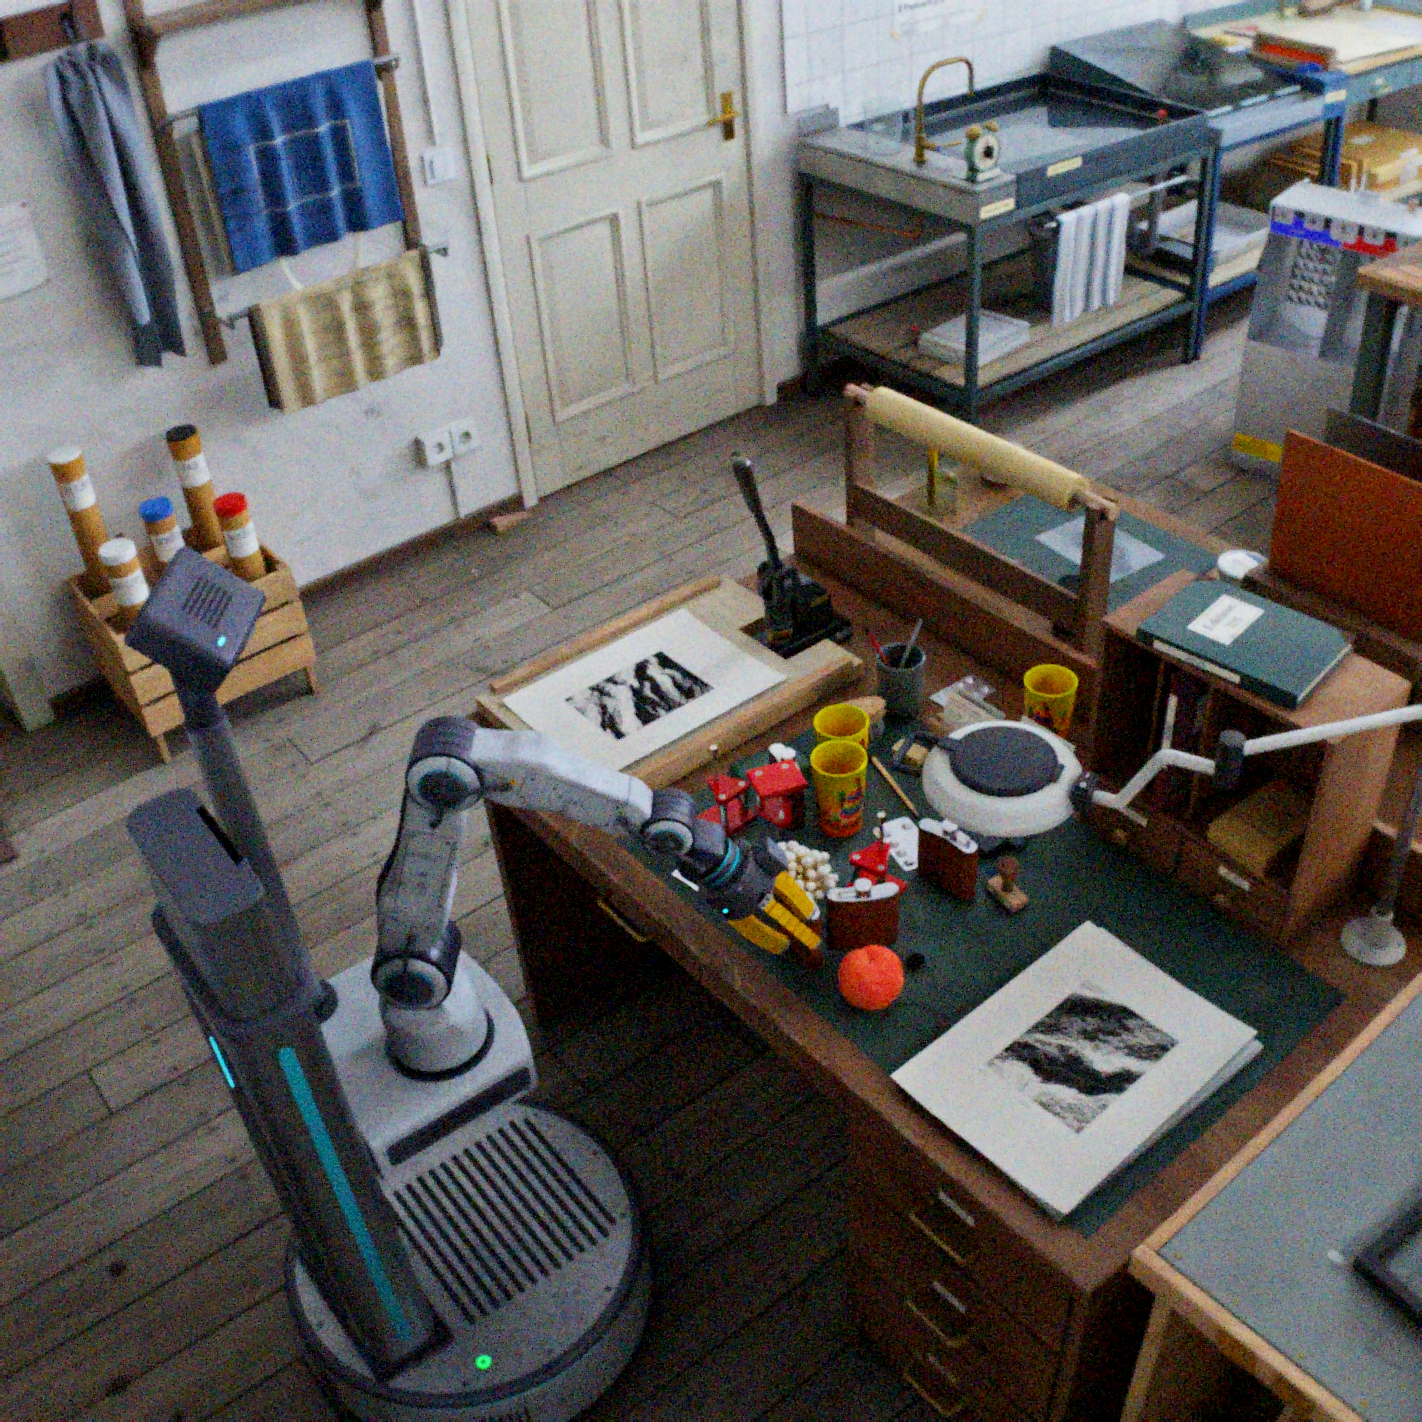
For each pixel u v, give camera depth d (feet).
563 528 14.505
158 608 5.209
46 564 11.879
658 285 14.725
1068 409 15.915
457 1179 7.654
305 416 12.846
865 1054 6.127
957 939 6.605
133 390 11.703
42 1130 8.997
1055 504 7.573
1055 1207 5.394
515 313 13.770
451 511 14.337
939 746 6.099
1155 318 15.869
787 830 7.245
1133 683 6.856
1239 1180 4.947
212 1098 9.169
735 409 16.139
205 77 10.881
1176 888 6.761
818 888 6.750
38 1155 8.848
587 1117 8.931
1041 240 15.513
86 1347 7.764
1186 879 6.730
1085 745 7.617
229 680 11.918
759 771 6.935
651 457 15.554
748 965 6.564
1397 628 7.462
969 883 6.698
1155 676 6.968
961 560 8.374
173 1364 7.679
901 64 15.294
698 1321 7.796
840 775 6.912
